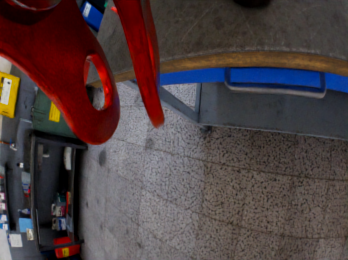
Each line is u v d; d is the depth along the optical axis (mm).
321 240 419
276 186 687
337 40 62
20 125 1416
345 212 330
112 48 278
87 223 1843
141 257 1181
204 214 926
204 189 955
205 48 154
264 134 774
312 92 142
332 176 454
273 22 110
